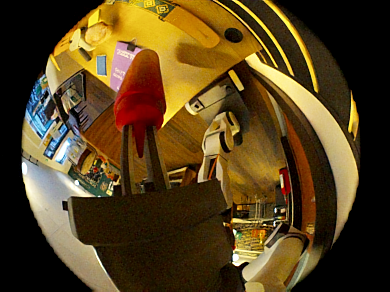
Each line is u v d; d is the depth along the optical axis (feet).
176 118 4.594
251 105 3.126
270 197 10.018
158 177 0.209
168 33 0.463
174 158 7.621
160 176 0.213
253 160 5.451
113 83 0.911
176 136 5.598
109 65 0.702
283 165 4.955
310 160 0.458
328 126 0.179
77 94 3.683
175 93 0.947
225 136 1.938
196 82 0.809
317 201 0.280
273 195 9.307
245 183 8.112
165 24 0.387
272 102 2.689
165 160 8.306
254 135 4.106
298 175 2.230
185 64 0.690
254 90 2.665
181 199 0.170
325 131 0.222
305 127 0.448
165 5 0.198
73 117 4.143
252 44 0.400
